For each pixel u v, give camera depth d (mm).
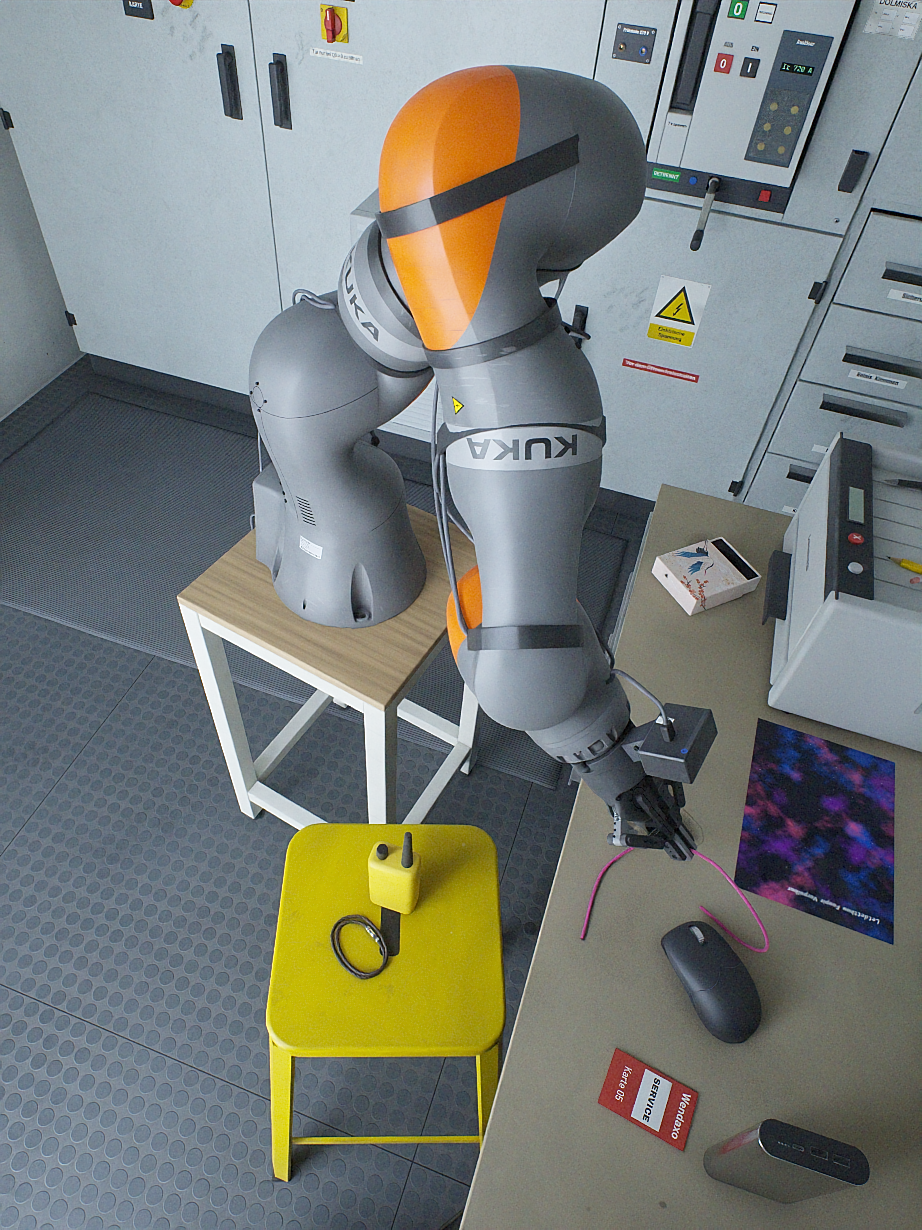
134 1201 1292
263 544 1231
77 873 1639
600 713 736
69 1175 1309
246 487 2452
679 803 834
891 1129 766
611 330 2038
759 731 1061
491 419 624
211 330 2465
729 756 1033
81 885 1623
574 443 635
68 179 2252
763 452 2164
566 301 2023
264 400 925
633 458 2288
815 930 890
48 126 2156
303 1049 872
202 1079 1410
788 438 2088
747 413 2076
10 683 1935
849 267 1756
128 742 1847
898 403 1933
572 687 678
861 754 1047
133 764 1811
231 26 1825
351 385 914
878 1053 810
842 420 2005
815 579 1023
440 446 688
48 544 2243
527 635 649
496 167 542
